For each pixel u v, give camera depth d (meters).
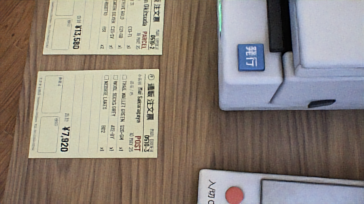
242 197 0.364
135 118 0.416
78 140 0.414
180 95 0.420
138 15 0.450
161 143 0.407
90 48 0.443
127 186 0.398
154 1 0.453
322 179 0.366
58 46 0.447
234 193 0.365
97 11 0.456
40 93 0.433
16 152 0.417
